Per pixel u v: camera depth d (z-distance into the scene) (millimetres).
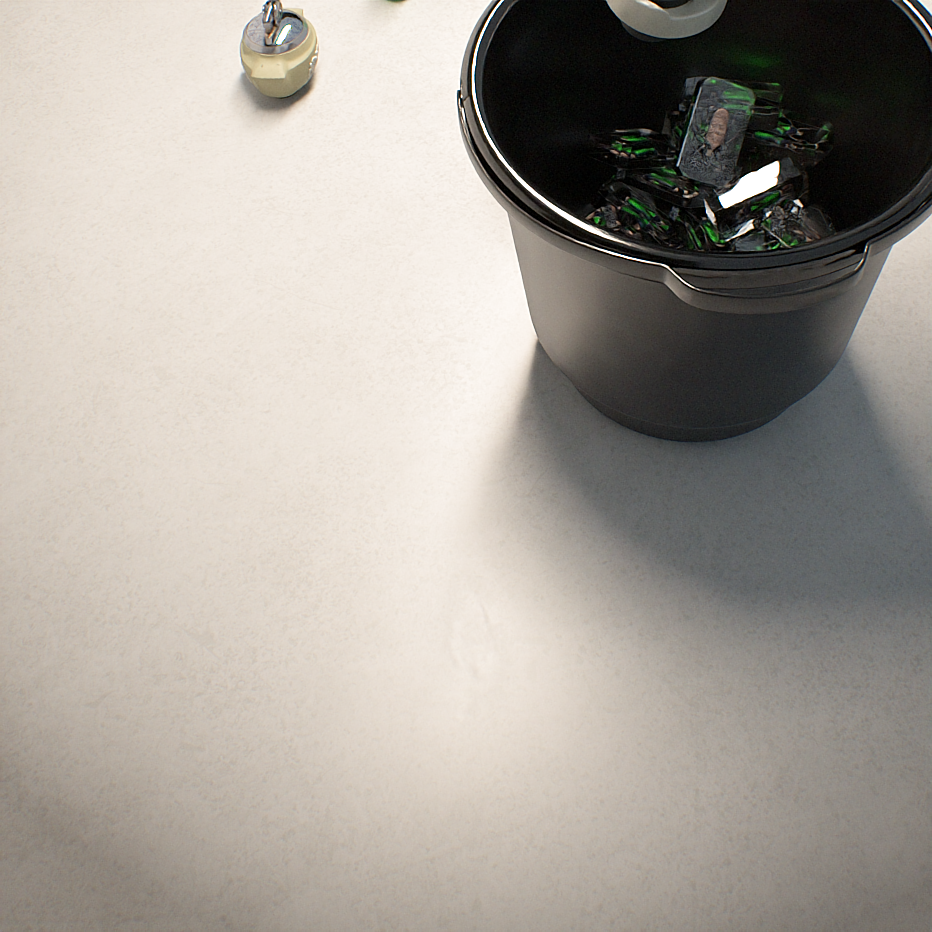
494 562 955
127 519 982
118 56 1309
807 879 810
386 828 836
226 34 1326
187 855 826
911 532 962
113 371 1068
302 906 806
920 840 823
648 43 1020
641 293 820
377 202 1178
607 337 882
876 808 837
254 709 888
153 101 1267
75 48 1318
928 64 879
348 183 1194
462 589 942
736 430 992
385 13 1341
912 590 933
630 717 880
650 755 863
